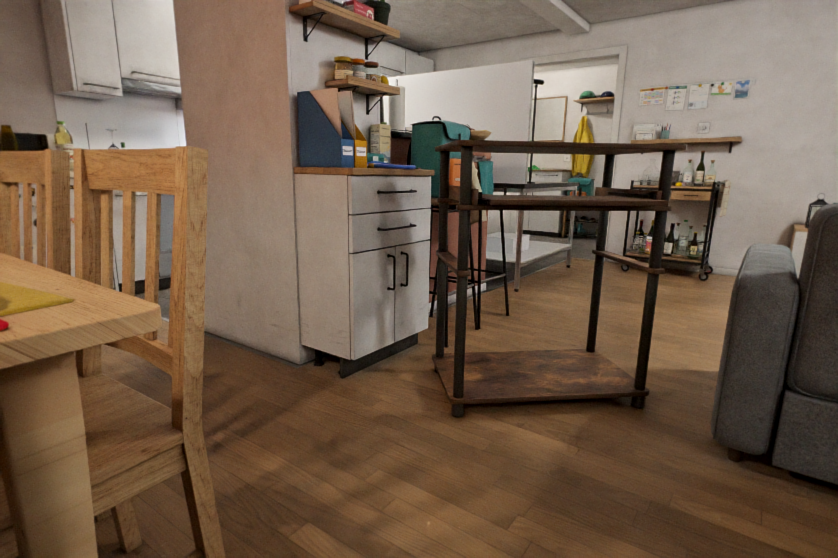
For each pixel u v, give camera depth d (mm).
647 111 4626
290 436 1641
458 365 1741
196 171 764
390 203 2092
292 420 1746
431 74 3790
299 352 2228
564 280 4128
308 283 2124
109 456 738
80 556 567
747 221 4313
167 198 3488
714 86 4287
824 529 1259
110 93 3312
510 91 3450
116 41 3311
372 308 2092
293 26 1958
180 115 4044
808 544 1206
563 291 3739
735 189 4325
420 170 2214
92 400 913
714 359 2400
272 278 2252
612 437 1669
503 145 1554
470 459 1526
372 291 2076
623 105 4738
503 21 4734
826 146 3930
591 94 6486
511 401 1786
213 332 2635
